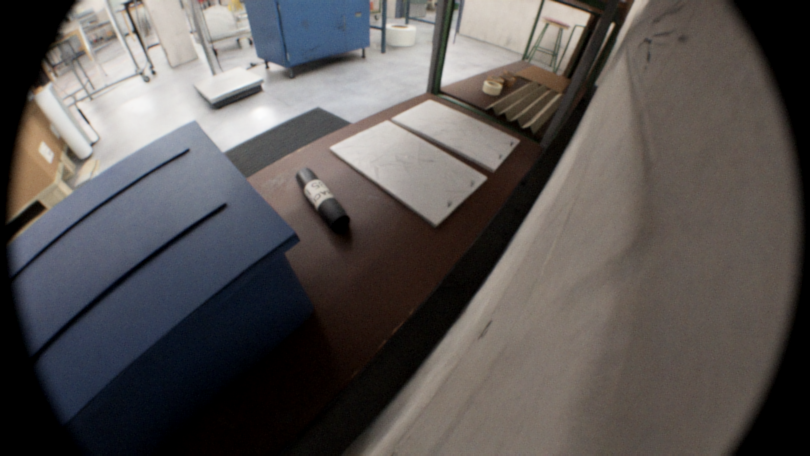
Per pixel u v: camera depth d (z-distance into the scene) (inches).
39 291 5.97
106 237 8.38
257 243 9.23
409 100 41.15
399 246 22.41
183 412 10.43
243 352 12.62
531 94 51.43
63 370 4.68
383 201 25.64
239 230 9.51
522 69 69.33
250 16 56.45
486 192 27.92
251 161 40.66
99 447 5.66
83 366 5.06
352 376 15.52
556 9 90.05
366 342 17.06
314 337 16.87
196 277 8.01
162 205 9.91
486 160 30.92
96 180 10.59
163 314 6.95
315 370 15.47
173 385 8.75
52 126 30.96
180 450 10.59
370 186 26.86
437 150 31.20
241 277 8.48
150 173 11.24
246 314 10.92
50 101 26.46
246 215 10.02
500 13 107.78
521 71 65.22
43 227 7.95
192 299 7.48
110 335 6.01
